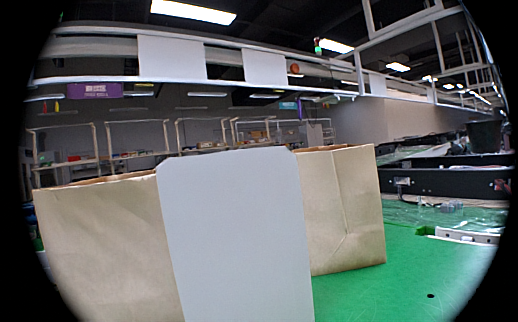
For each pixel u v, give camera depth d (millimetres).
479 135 1440
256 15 5190
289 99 12405
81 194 242
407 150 2794
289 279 244
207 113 9646
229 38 1512
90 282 249
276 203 239
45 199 238
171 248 189
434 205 637
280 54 1595
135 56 1278
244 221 221
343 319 281
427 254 399
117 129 7644
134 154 3274
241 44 1401
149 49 1091
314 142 8667
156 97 8383
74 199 242
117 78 998
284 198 244
